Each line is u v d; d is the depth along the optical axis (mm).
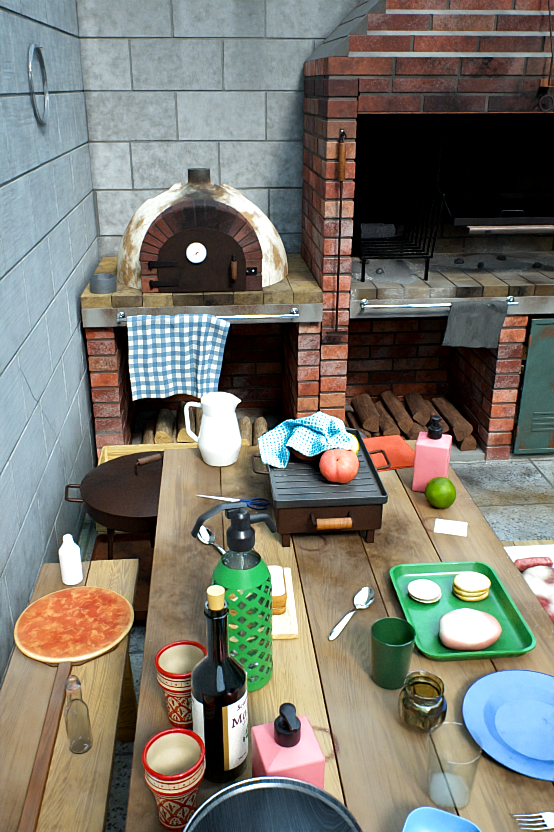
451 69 2926
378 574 1537
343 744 1141
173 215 3052
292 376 3598
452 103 2975
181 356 3175
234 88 3584
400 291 3259
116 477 2530
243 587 1158
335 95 2929
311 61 3327
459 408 3991
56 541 2595
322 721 1182
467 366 3838
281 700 1222
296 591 1485
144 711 1200
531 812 1034
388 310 3286
